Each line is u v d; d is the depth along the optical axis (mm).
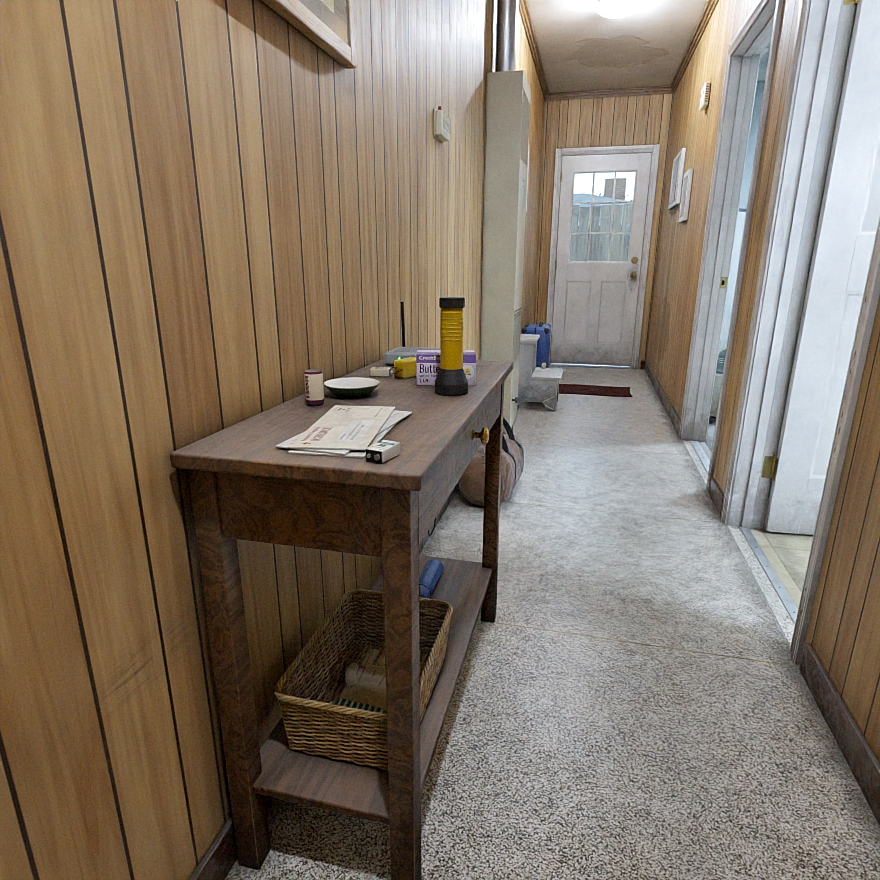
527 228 4860
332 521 775
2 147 542
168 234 762
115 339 689
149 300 738
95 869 719
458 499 2606
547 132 5552
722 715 1357
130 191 695
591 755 1245
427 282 1993
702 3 3565
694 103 4028
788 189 1985
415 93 1717
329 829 1080
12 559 582
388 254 1591
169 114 748
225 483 799
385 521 750
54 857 658
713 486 2591
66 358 626
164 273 761
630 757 1240
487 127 2774
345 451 767
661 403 4444
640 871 1007
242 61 890
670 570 2004
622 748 1263
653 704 1391
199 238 823
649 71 4813
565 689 1439
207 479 798
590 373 5675
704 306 3273
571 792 1157
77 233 628
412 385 1220
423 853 1036
